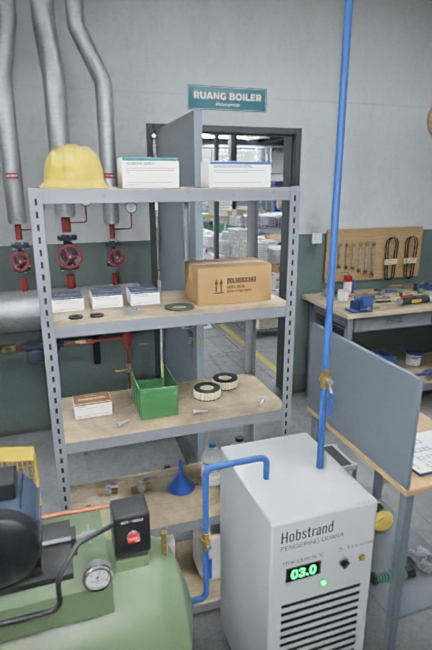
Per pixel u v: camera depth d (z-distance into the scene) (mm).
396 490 3008
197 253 2592
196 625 2100
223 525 1878
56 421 1669
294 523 1438
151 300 1856
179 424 1836
